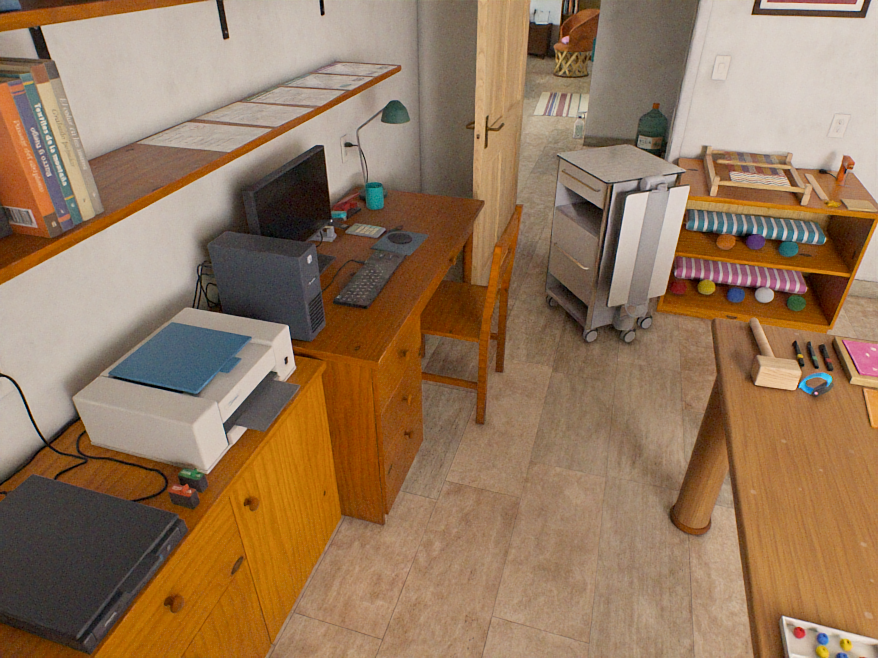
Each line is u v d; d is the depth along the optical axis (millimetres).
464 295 2655
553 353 3054
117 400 1371
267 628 1688
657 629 1843
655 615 1881
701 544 2099
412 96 3563
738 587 1961
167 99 1688
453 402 2736
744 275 3421
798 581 1096
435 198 2815
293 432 1648
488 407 2707
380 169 3268
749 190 2978
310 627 1851
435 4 3381
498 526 2164
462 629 1845
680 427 2595
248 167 2107
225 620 1458
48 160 1061
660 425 2606
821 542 1166
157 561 1136
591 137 5956
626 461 2429
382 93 3130
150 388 1407
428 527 2161
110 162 1451
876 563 1127
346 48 2667
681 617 1876
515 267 3839
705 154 3308
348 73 2356
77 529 1195
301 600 1926
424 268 2228
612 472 2380
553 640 1815
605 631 1839
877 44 2897
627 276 2844
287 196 2019
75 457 1426
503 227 3675
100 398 1377
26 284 1364
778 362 1551
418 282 2139
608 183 2635
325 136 2610
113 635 1069
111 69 1493
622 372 2921
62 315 1469
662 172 2739
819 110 3109
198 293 1954
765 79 3107
